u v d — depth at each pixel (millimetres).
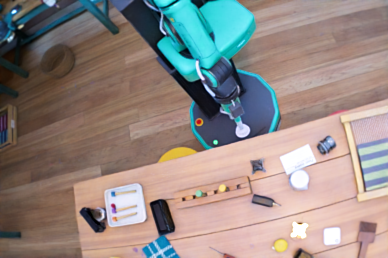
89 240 1286
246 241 1082
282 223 1058
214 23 935
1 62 2452
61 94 2572
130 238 1228
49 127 2519
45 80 2705
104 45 2556
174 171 1247
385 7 1844
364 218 962
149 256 1176
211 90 762
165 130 2140
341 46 1890
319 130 1104
